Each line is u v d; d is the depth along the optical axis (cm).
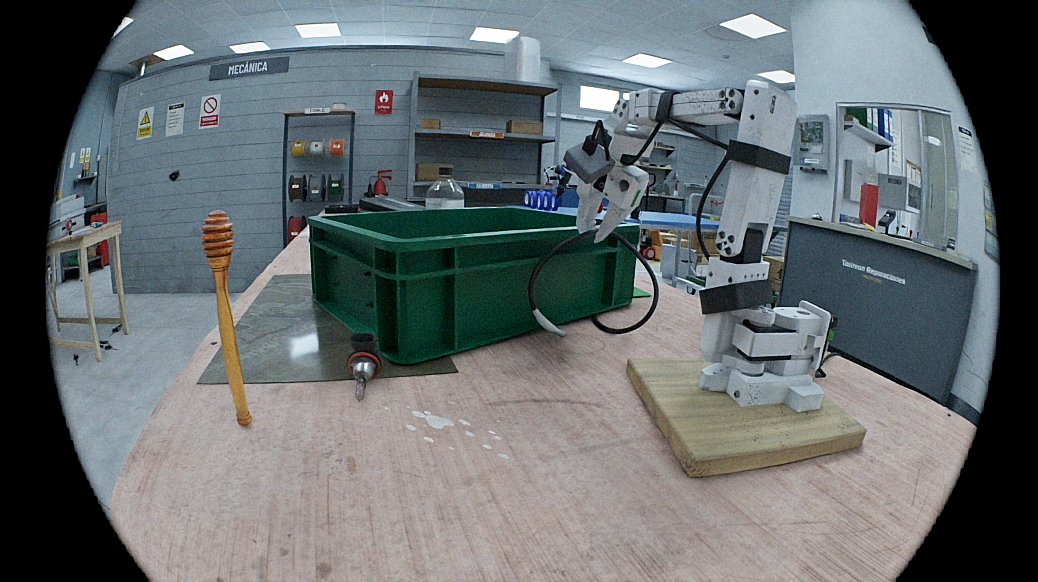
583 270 59.1
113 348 190.1
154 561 11.9
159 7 245.7
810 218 283.8
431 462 27.3
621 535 21.3
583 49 591.2
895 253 199.2
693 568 18.3
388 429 30.7
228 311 25.9
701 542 20.2
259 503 20.5
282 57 304.1
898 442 26.2
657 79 723.4
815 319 31.4
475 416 33.7
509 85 336.2
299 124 324.5
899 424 29.0
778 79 566.6
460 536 20.9
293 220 321.0
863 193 252.5
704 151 845.4
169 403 28.1
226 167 313.2
